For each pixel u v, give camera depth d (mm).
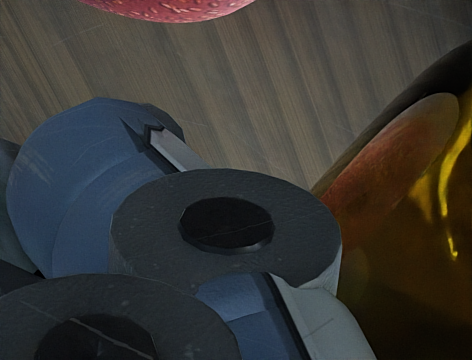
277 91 272
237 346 69
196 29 275
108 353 67
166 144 110
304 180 292
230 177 103
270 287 89
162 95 307
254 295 88
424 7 222
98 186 104
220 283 90
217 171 104
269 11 253
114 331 68
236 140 299
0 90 369
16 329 69
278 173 298
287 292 90
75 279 73
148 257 93
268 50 263
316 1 240
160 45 290
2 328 69
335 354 85
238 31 265
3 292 615
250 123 289
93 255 101
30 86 353
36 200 108
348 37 242
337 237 97
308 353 84
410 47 232
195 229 96
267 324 86
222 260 93
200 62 284
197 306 72
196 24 274
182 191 101
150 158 106
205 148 312
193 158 109
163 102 309
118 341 68
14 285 616
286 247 95
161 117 119
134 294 72
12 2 323
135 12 238
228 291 89
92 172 106
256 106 282
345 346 87
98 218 102
